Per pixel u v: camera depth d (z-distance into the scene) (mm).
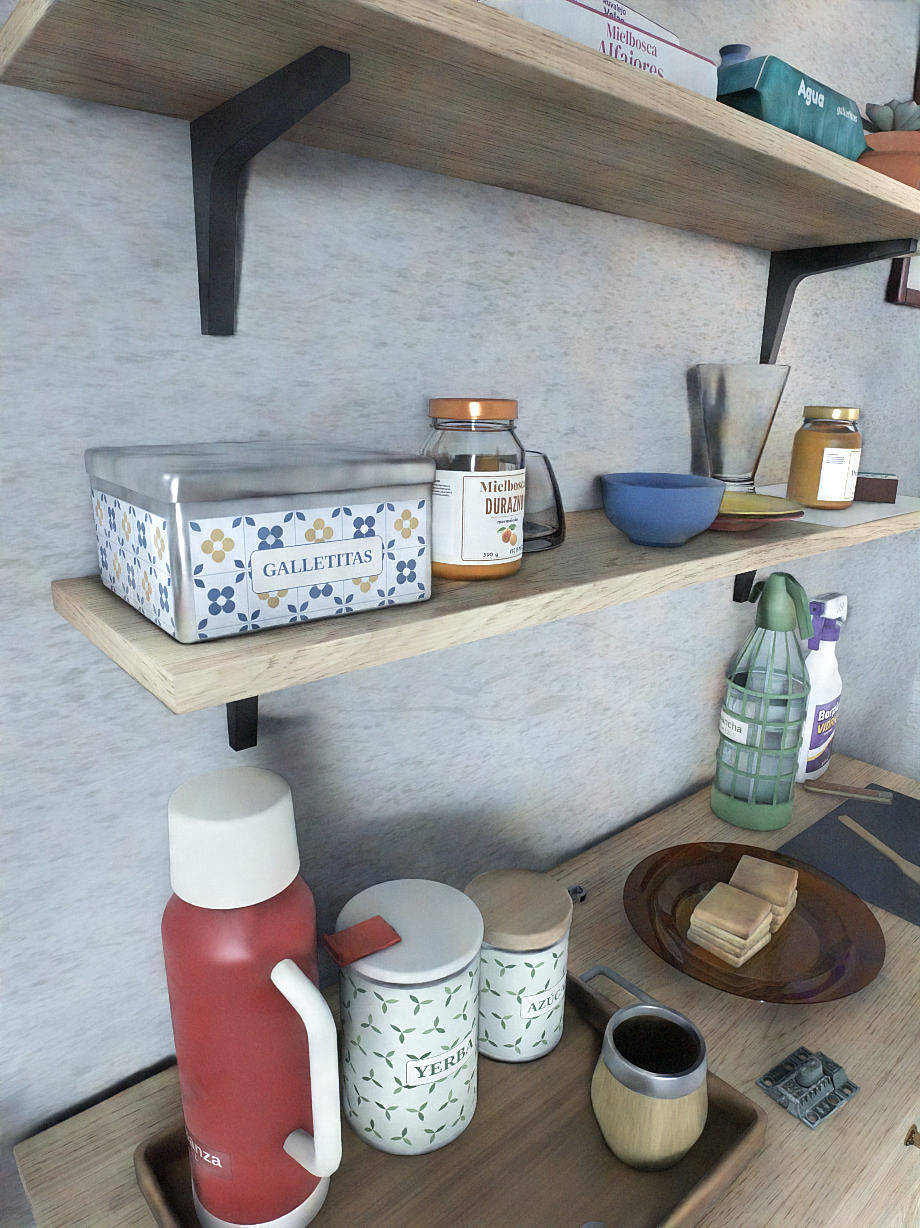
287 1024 448
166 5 330
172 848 426
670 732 1018
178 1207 506
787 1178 537
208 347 530
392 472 428
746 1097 567
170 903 448
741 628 1076
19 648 496
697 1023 674
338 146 540
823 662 1062
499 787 825
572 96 435
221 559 381
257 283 541
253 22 347
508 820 847
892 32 994
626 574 541
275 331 557
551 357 735
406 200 600
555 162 570
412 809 751
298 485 395
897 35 1003
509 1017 613
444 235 629
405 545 446
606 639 886
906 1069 626
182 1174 528
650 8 715
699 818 998
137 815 573
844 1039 657
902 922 805
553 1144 557
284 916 439
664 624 953
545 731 853
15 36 375
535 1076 614
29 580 490
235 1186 466
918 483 1367
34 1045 559
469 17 364
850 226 763
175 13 338
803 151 561
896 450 1276
